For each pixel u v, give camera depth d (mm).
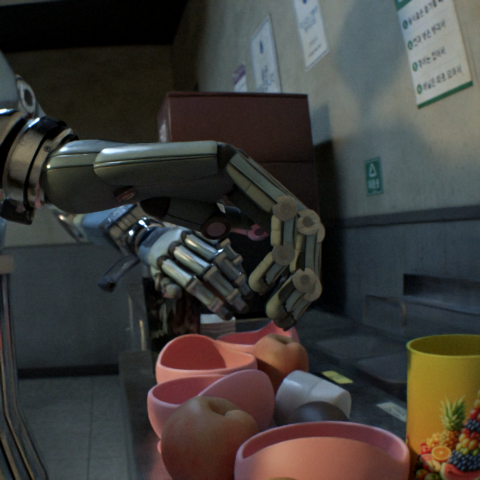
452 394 285
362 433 369
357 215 1329
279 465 297
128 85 4315
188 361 709
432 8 822
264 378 487
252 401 463
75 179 323
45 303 4359
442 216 917
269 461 303
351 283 1386
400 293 1117
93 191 330
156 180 319
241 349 727
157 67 4316
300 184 1388
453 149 859
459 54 774
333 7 1279
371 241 1253
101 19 3710
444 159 896
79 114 4312
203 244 667
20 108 879
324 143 1502
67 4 3397
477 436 280
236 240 1388
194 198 367
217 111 1374
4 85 770
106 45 4278
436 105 892
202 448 380
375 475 275
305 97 1381
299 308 335
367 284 1288
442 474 291
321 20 1375
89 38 4092
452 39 785
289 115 1380
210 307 636
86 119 4315
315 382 504
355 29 1181
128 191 339
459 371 282
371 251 1256
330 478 277
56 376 4376
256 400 465
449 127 860
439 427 293
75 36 4027
